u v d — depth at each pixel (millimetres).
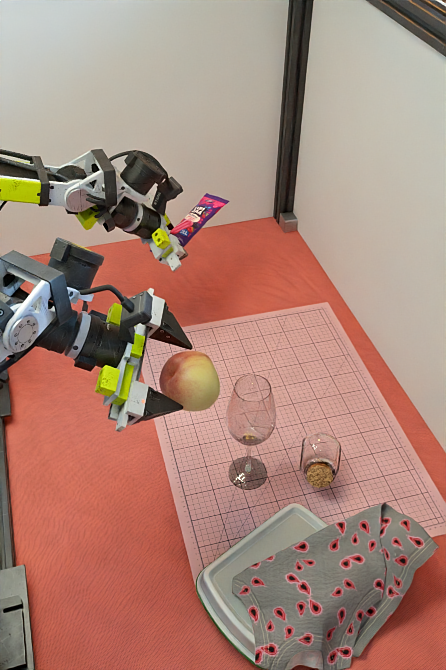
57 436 1237
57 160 1494
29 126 1424
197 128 1543
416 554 963
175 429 1249
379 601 981
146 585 1030
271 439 1235
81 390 1321
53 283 727
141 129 1504
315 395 1315
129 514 1120
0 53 1310
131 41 1369
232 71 1476
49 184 1060
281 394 1316
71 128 1454
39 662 946
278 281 1580
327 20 1341
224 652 959
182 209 1680
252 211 1749
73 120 1444
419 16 971
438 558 1069
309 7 1390
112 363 825
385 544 985
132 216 1181
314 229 1621
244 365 1373
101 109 1446
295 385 1334
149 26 1359
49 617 992
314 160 1540
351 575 967
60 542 1081
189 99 1490
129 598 1015
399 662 952
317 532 1012
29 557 1062
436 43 944
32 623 985
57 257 773
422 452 1221
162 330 880
